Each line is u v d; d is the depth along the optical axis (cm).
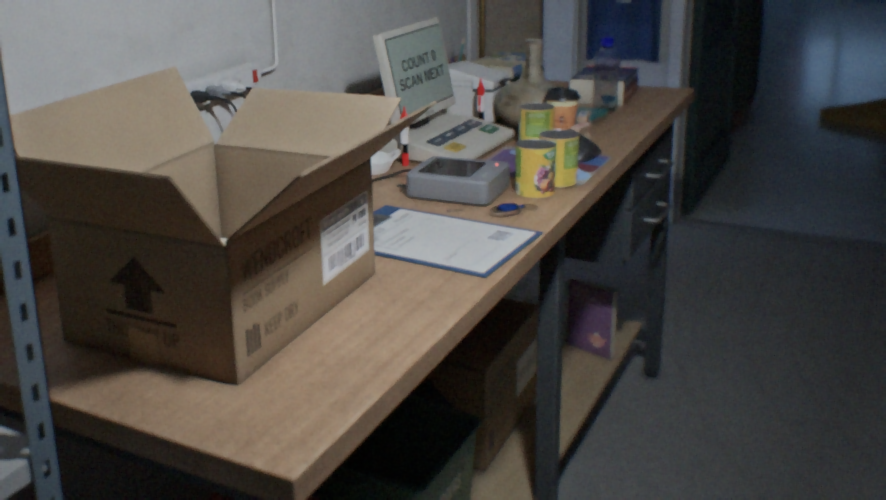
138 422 114.0
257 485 104.4
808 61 731.2
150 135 151.8
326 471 107.3
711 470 244.4
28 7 156.4
